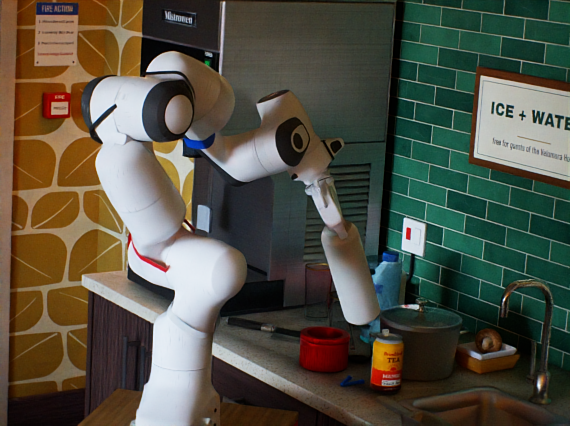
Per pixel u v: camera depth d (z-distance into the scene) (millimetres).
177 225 2590
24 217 5114
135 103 2474
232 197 3891
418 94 3740
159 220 2563
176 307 2654
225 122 2666
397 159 3827
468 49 3572
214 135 2773
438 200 3701
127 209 2542
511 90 3434
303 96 3628
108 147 2517
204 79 2592
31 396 5254
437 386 3192
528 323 3456
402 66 3786
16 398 5222
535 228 3418
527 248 3444
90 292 3977
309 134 2901
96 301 3958
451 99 3636
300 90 3619
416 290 3796
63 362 5314
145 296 3786
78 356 5345
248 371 3303
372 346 3455
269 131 2812
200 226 3899
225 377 3429
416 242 3763
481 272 3583
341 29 3653
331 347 3227
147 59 3755
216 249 2620
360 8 3673
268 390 3280
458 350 3340
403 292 3546
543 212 3393
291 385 3164
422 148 3741
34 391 5270
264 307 3689
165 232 2581
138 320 3765
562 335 3365
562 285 3355
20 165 5066
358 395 3102
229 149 2847
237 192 3869
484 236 3566
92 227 5273
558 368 3371
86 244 5273
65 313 5280
